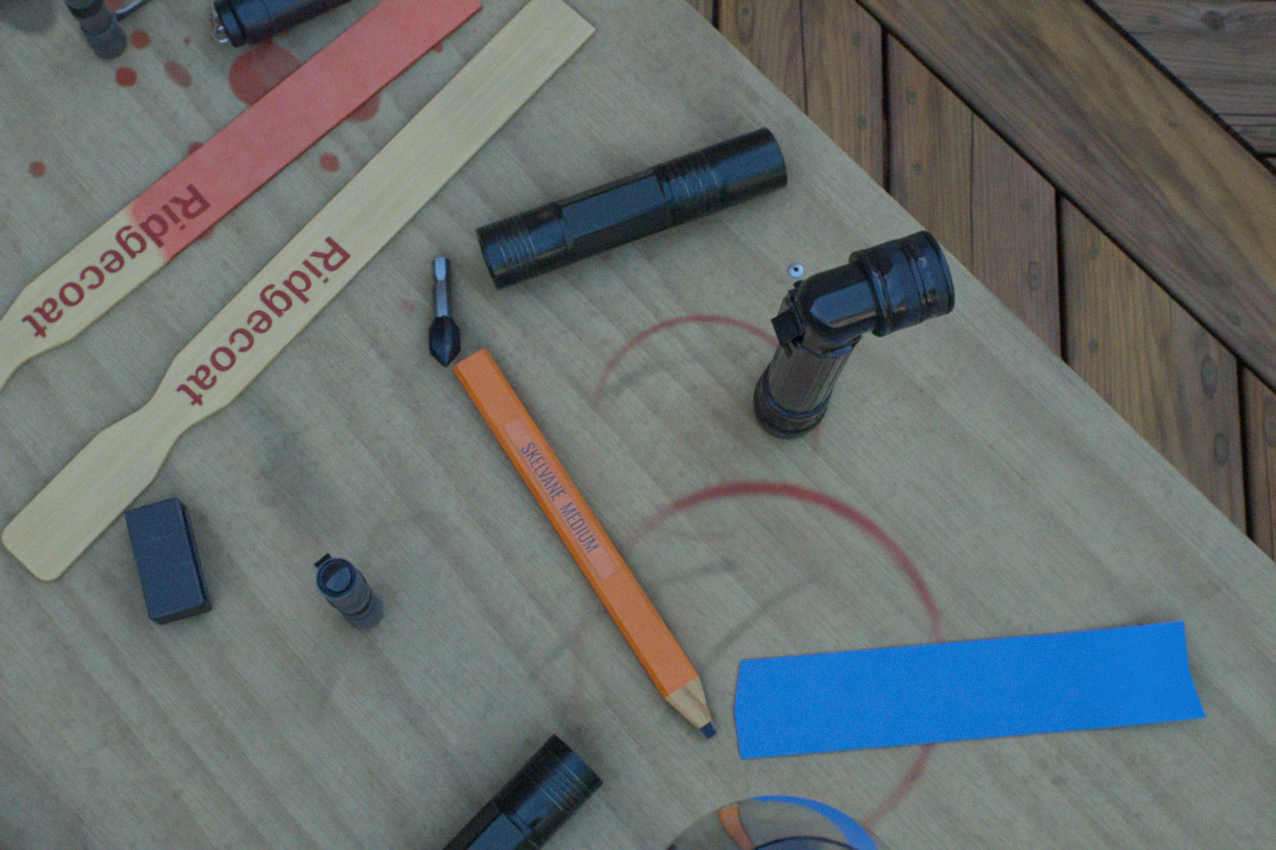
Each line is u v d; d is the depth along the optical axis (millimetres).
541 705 708
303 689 708
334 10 771
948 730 708
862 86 1627
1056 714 710
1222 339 1583
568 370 738
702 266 749
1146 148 1619
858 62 1632
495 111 758
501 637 714
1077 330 1580
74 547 715
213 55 766
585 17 772
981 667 713
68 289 738
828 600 719
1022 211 1604
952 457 732
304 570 718
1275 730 710
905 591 720
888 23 1642
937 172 1610
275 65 765
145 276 740
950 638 716
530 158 758
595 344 740
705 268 748
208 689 707
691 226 752
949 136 1618
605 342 741
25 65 763
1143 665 711
